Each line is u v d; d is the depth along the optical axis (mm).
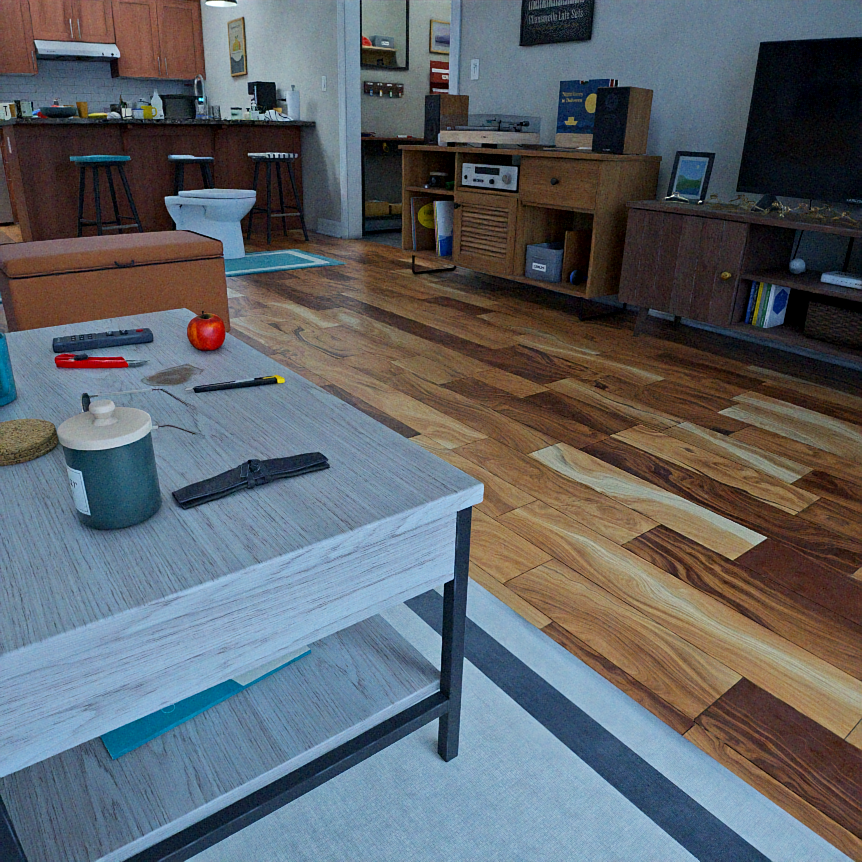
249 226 5402
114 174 5018
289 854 795
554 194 3105
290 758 763
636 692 1058
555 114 3589
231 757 761
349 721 816
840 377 2553
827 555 1423
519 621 1208
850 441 1989
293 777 759
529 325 3128
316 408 952
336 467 786
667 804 868
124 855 657
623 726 990
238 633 629
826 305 2345
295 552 627
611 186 2937
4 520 658
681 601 1273
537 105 3672
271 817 840
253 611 632
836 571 1369
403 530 704
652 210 2730
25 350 1173
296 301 3464
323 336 2878
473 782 898
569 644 1159
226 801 720
